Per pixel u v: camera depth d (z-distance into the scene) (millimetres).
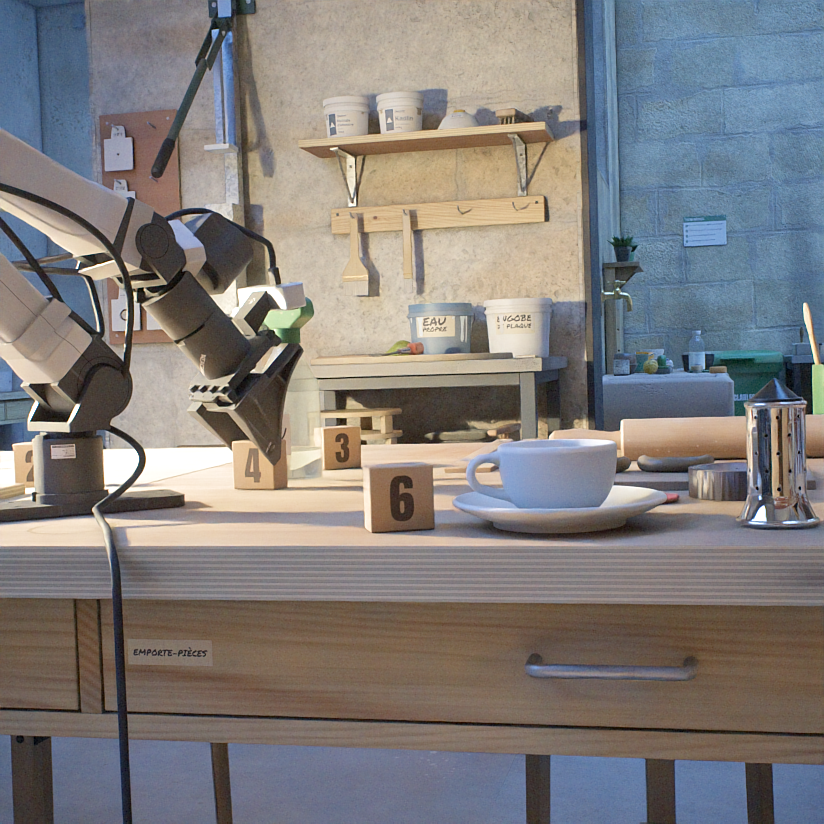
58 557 938
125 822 908
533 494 919
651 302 7347
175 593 919
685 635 882
